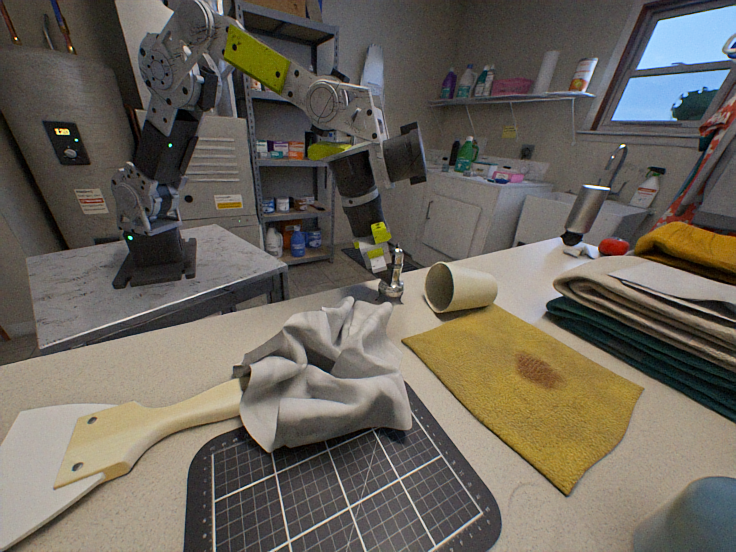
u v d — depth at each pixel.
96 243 1.623
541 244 0.856
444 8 2.559
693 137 1.596
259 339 0.393
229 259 0.610
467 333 0.431
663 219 1.064
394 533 0.209
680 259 0.542
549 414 0.311
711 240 0.601
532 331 0.445
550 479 0.251
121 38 1.667
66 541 0.196
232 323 0.420
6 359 1.409
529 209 1.930
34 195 1.616
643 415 0.323
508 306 0.518
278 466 0.245
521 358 0.389
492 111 2.599
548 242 0.878
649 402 0.340
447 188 2.260
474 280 0.454
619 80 1.867
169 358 0.350
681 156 1.656
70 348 0.374
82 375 0.319
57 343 0.361
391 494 0.232
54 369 0.324
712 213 0.894
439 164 2.757
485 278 0.469
